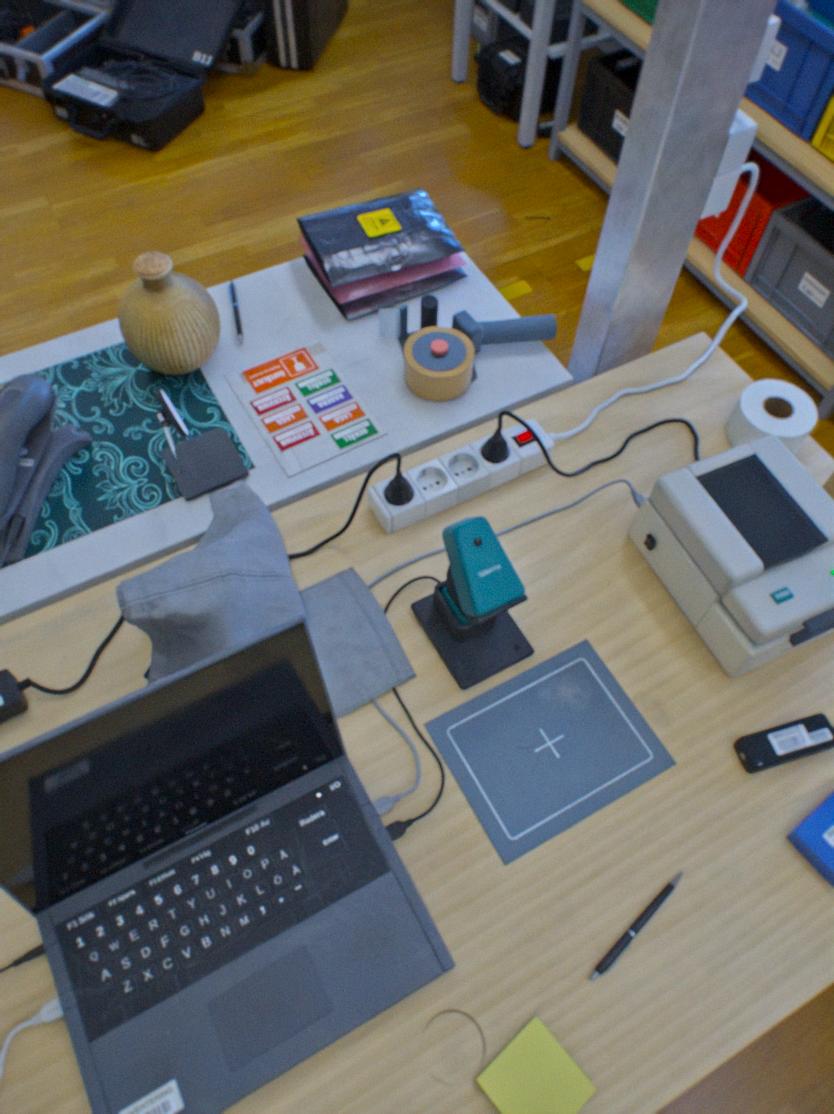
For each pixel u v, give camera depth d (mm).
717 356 1213
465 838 841
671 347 1221
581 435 1127
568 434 1111
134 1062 717
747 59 911
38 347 1191
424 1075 733
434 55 3030
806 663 954
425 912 786
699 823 855
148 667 931
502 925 799
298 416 1130
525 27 2564
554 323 1180
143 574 884
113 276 2360
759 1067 1374
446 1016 757
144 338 1072
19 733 888
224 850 811
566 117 2586
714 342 1217
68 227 2469
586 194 2613
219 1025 732
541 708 915
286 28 2814
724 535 889
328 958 763
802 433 1062
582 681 934
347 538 1030
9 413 975
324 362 1186
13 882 724
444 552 1023
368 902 790
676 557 948
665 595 998
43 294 2314
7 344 2209
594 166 2526
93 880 777
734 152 1022
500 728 902
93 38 2845
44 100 2818
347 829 825
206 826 814
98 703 908
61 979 749
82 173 2609
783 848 844
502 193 2605
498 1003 764
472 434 1124
